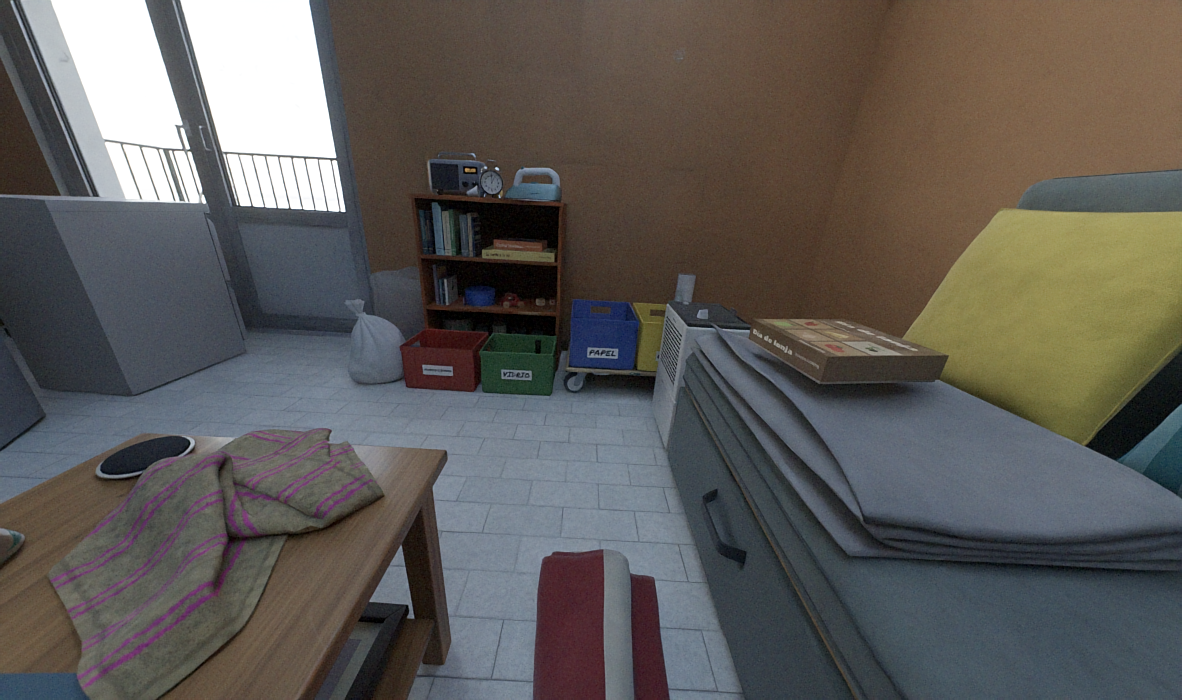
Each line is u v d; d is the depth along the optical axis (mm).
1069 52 929
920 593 365
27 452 1085
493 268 1908
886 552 398
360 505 432
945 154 1239
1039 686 304
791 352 670
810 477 500
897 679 323
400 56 1612
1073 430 607
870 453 473
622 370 1550
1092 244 632
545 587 686
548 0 1532
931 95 1303
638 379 1800
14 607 317
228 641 302
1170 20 768
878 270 1495
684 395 1027
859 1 1517
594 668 549
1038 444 497
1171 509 391
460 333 1730
